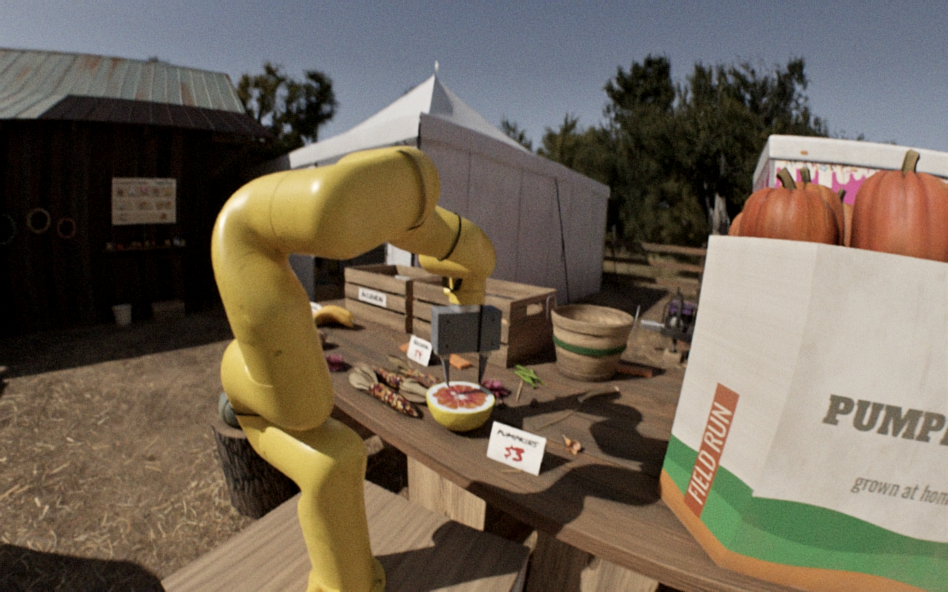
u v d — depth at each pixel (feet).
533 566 2.114
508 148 13.973
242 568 1.373
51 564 2.043
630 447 2.247
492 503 1.856
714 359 1.450
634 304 22.259
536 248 17.141
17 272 7.722
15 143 6.898
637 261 26.123
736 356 1.316
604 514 1.627
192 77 19.780
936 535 0.573
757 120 50.254
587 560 1.846
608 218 42.410
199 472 4.854
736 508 1.167
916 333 0.720
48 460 3.622
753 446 1.149
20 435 3.778
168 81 17.522
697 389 1.544
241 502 4.176
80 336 9.291
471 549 1.777
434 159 11.051
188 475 4.699
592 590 1.831
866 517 0.788
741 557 1.115
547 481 1.919
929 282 0.688
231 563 1.381
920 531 0.625
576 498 1.765
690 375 1.607
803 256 1.008
